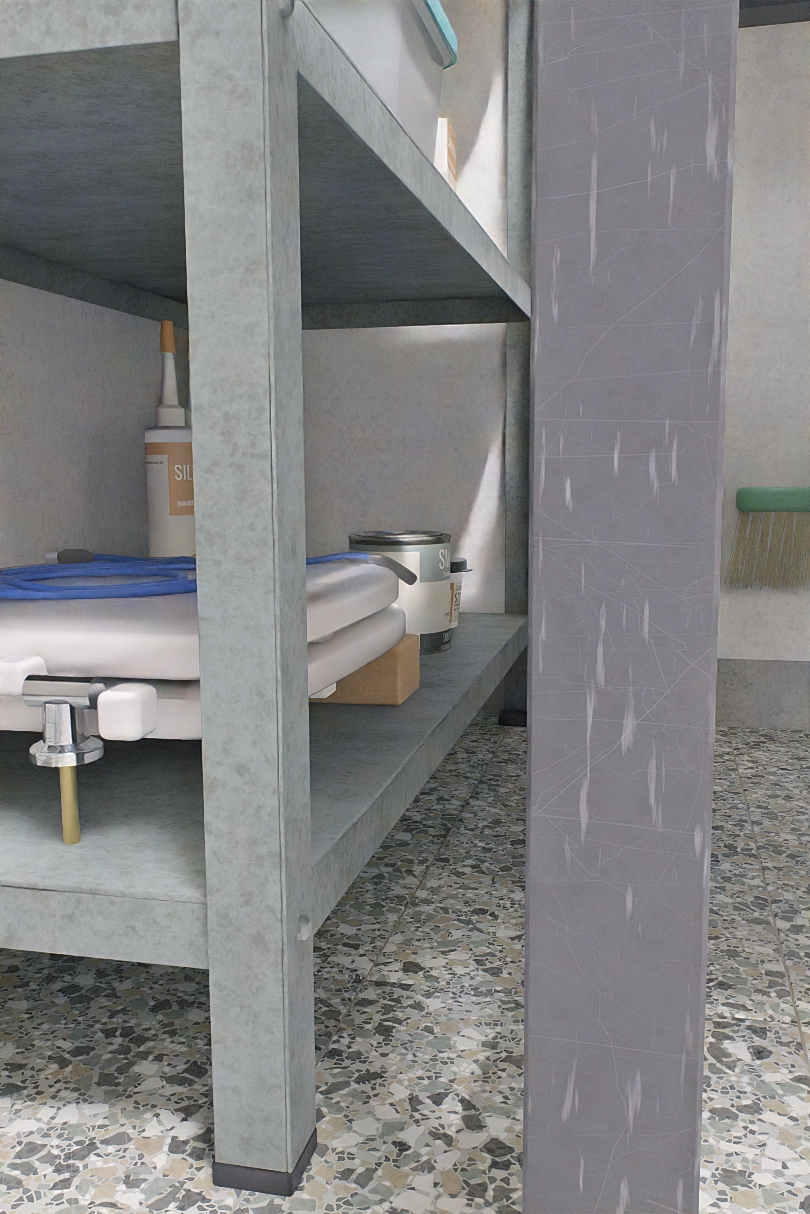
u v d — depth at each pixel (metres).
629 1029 0.305
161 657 0.528
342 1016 0.630
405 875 0.840
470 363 1.318
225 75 0.413
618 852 0.299
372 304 1.309
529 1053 0.313
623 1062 0.306
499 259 1.001
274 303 0.422
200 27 0.412
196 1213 0.463
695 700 0.288
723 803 1.011
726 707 1.299
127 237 0.925
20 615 0.597
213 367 0.429
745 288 1.238
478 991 0.656
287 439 0.441
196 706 0.524
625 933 0.301
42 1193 0.476
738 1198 0.470
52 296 1.081
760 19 1.000
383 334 1.337
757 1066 0.573
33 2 0.429
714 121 0.268
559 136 0.278
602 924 0.303
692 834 0.293
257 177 0.415
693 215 0.272
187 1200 0.471
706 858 0.293
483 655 1.039
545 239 0.282
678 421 0.280
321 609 0.644
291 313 0.441
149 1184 0.482
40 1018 0.627
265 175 0.415
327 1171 0.490
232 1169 0.476
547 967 0.309
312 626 0.627
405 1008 0.636
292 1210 0.465
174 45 0.501
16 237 0.922
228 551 0.438
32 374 1.050
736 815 0.977
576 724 0.297
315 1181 0.483
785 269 1.226
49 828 0.554
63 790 0.527
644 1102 0.306
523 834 0.930
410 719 0.783
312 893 0.498
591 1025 0.307
